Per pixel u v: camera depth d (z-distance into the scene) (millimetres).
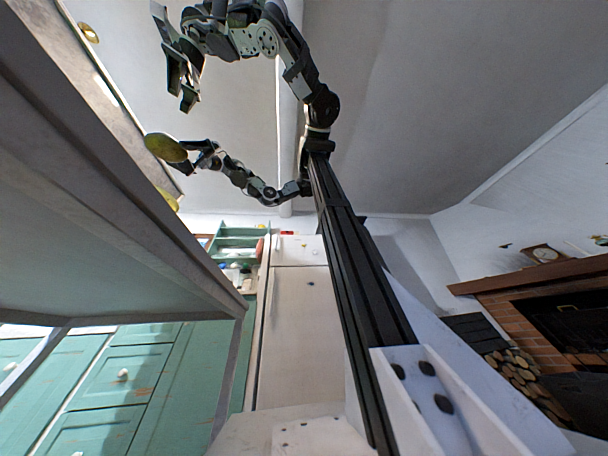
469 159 2078
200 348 877
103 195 150
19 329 865
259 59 1245
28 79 100
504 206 2231
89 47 690
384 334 147
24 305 467
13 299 420
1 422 648
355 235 242
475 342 1305
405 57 1286
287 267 1233
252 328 968
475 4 1098
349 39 1190
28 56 100
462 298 1826
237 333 645
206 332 933
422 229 2706
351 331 170
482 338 1240
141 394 736
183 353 857
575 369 1250
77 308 529
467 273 2010
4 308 479
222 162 518
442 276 2026
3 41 91
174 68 314
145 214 195
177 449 640
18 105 101
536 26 1194
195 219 2378
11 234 212
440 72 1373
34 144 108
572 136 1710
